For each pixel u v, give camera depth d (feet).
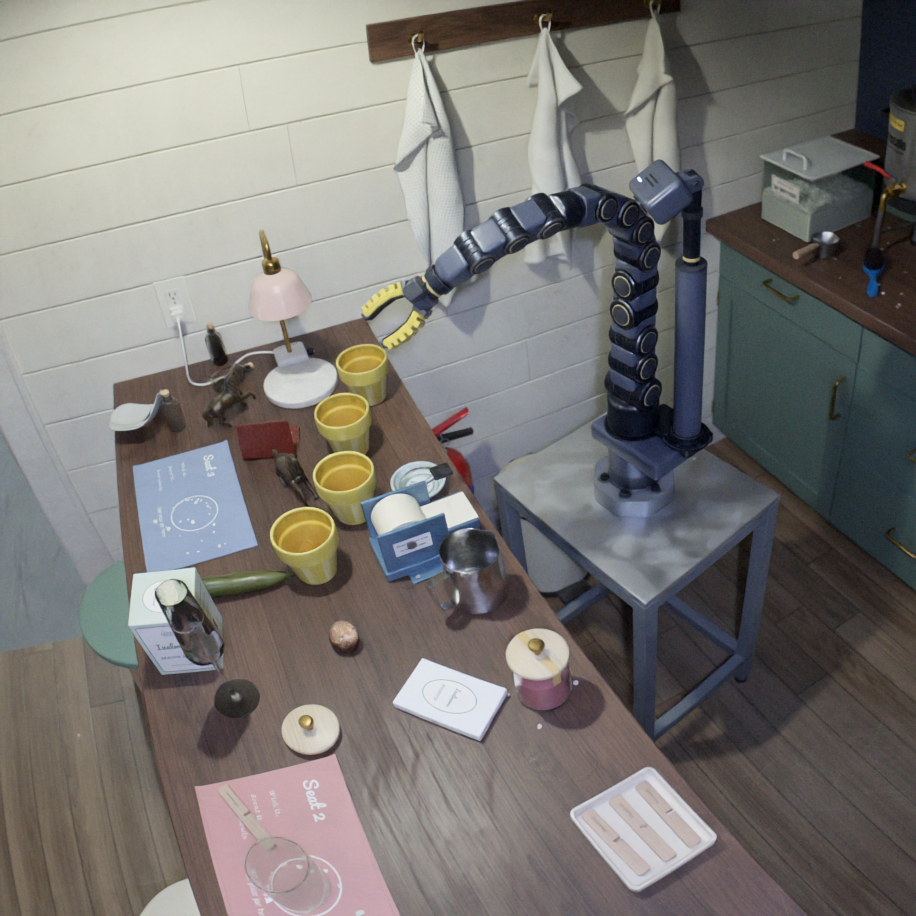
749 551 7.026
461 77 5.768
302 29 5.053
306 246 5.488
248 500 3.975
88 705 4.809
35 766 4.027
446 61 5.670
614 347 4.506
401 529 3.448
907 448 5.867
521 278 6.550
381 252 5.813
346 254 5.666
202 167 4.930
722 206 7.533
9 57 4.047
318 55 5.161
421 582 3.506
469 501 4.066
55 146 4.347
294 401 4.783
